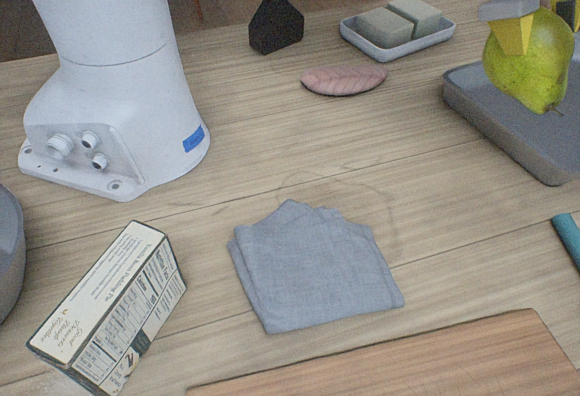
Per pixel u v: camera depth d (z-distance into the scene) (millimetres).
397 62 612
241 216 423
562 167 414
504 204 430
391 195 440
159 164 437
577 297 360
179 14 2565
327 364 305
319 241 378
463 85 553
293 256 370
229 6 2632
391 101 549
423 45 624
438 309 354
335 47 642
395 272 378
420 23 625
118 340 281
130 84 372
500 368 302
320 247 375
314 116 530
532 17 306
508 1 297
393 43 611
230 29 683
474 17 702
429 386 294
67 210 430
